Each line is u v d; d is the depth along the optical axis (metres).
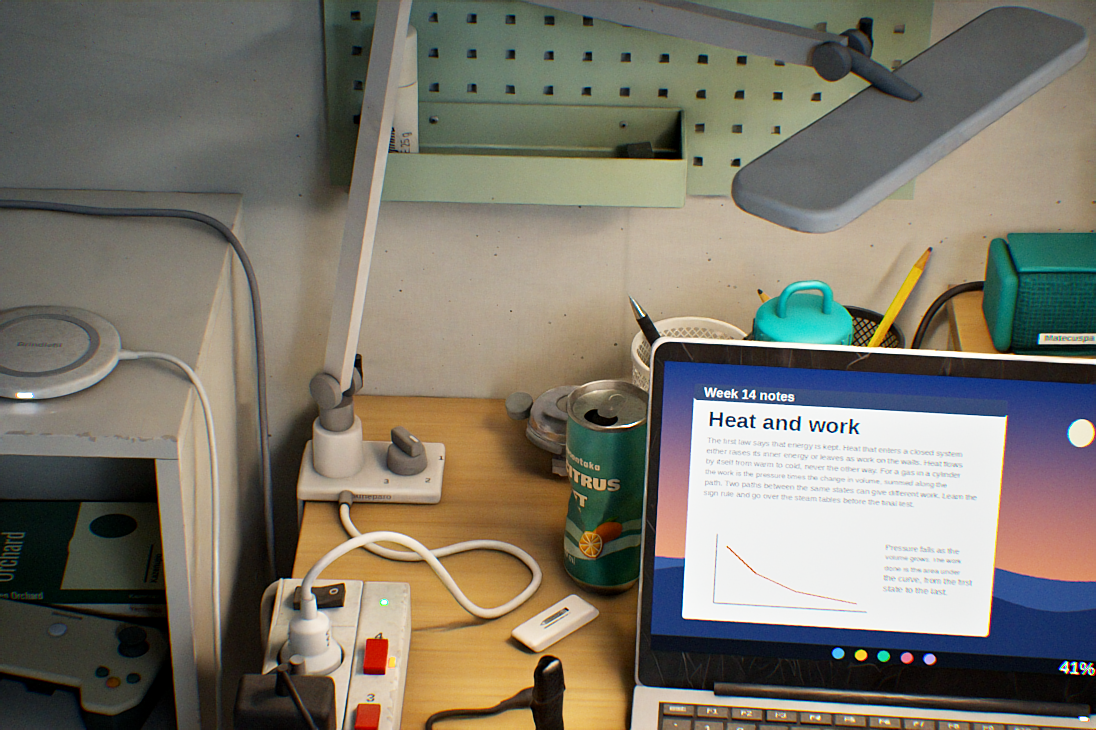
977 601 1.491
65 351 1.536
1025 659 1.497
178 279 1.629
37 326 1.559
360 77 1.670
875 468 1.476
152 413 1.500
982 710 1.502
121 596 1.757
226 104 1.702
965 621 1.494
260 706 1.355
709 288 1.769
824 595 1.497
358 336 1.798
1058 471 1.469
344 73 1.669
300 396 1.827
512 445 1.759
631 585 1.625
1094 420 1.460
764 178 1.213
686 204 1.733
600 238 1.749
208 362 1.588
